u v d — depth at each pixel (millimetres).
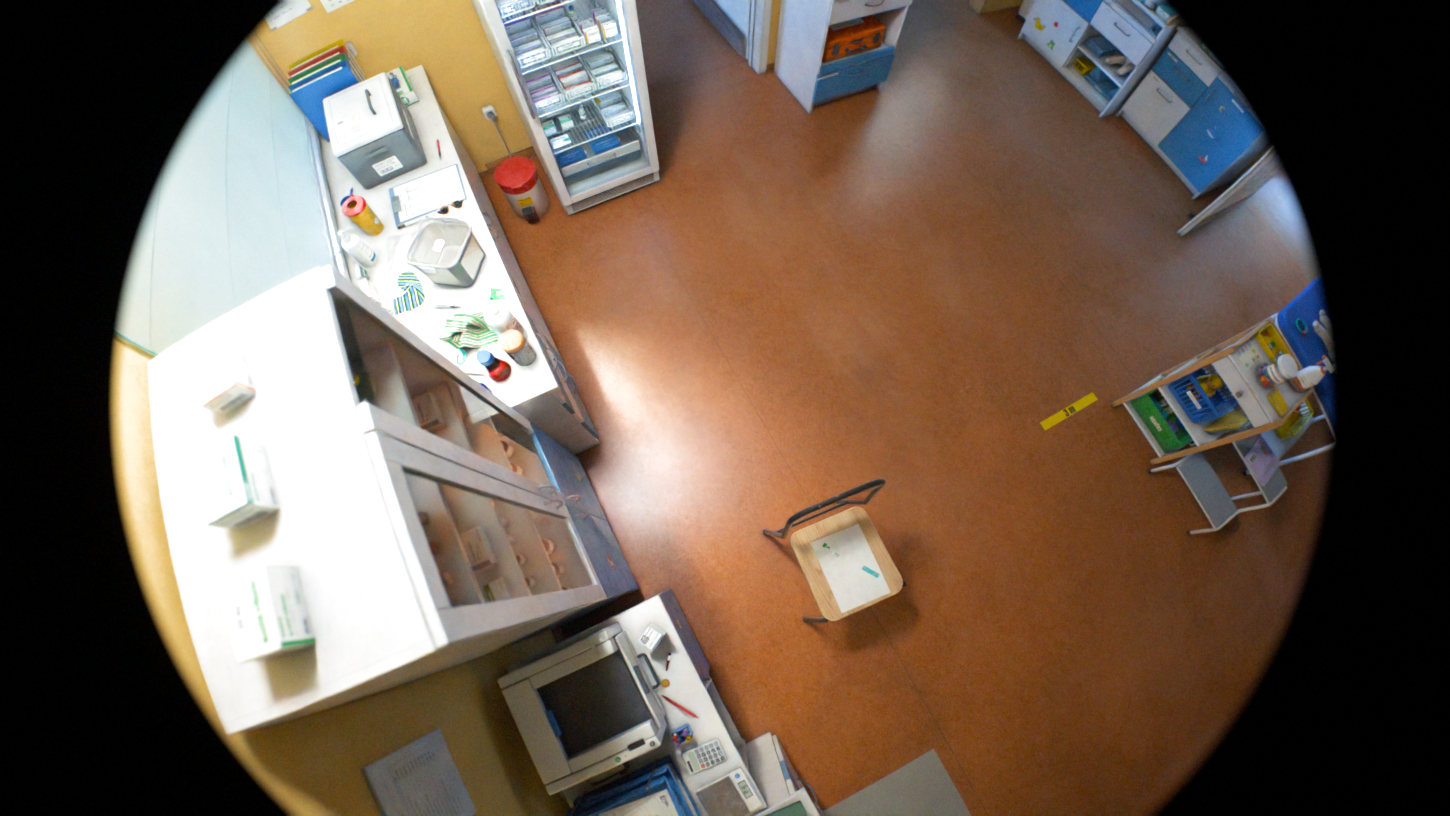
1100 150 3322
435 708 1241
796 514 1748
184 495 720
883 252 3020
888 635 2376
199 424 757
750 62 3460
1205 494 2369
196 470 663
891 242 3043
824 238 3047
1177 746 2168
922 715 2263
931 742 2224
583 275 2960
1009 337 2856
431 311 1929
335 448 748
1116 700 2262
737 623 2392
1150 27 2768
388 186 2121
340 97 1985
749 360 2802
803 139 3286
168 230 977
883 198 3143
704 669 2046
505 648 1807
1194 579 2436
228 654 647
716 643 2364
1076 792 2129
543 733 1398
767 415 2706
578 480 2232
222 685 632
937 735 2234
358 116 1942
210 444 747
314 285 836
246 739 672
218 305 1106
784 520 2540
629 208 3106
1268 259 3085
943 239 3054
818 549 2060
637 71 2351
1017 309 2913
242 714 621
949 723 2250
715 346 2827
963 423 2699
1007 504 2567
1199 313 2928
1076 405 2733
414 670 861
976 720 2252
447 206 2042
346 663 653
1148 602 2406
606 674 1491
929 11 3750
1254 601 2385
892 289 2944
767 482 2597
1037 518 2545
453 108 2712
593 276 2958
